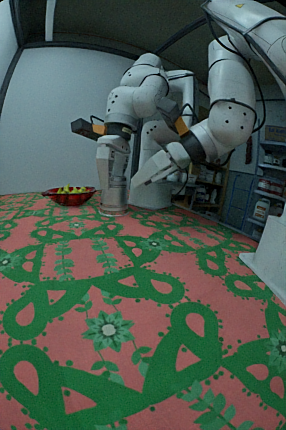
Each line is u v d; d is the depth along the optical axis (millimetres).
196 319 94
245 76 102
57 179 597
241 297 112
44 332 67
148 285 132
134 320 93
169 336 80
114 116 247
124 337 78
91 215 314
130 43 877
